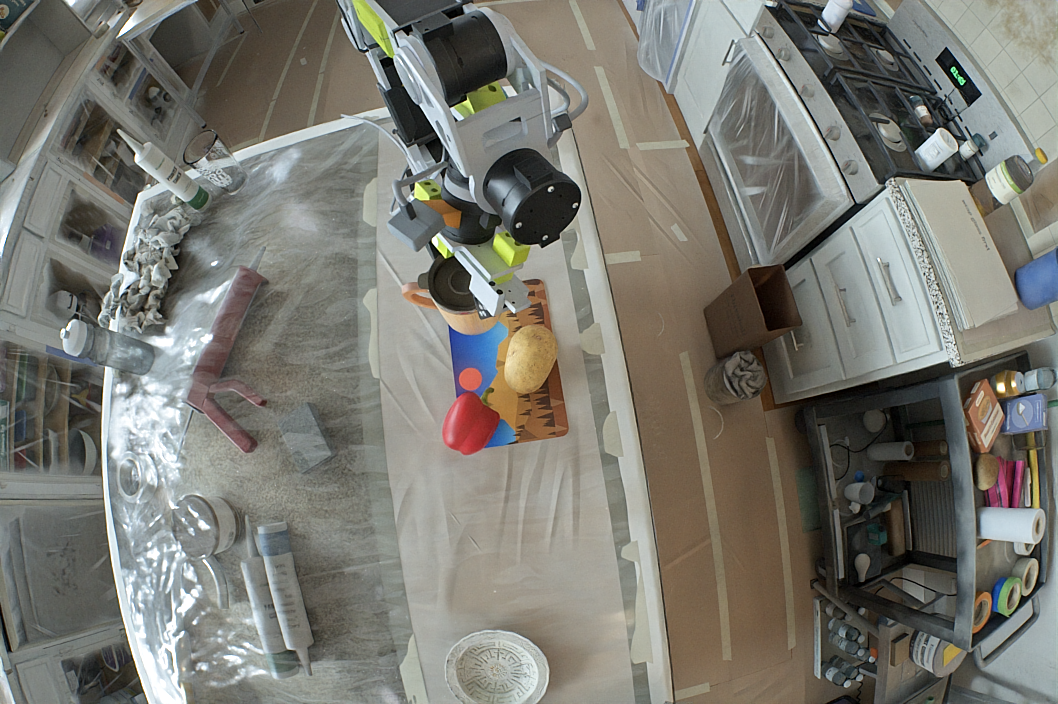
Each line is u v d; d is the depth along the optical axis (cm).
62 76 105.0
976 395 69.9
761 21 100.6
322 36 210.1
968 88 71.0
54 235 107.7
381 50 36.8
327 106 192.5
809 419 135.0
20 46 77.5
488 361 65.1
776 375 150.4
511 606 56.8
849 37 93.2
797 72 94.7
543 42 200.0
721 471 147.9
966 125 77.8
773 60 102.0
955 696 72.0
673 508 145.5
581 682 53.6
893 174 76.0
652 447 150.8
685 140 181.1
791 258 127.7
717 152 156.2
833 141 90.5
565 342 65.8
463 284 47.9
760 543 141.0
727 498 145.5
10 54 73.1
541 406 63.4
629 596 56.8
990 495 66.7
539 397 63.8
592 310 66.8
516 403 63.6
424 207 33.2
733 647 131.7
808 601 134.3
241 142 189.9
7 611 54.7
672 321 161.5
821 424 131.1
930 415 124.9
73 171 113.9
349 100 192.8
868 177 81.8
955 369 110.7
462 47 22.9
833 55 89.5
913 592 125.0
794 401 153.4
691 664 130.9
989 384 73.1
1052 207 58.3
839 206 94.5
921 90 88.9
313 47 207.6
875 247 86.5
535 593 57.2
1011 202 73.6
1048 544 62.7
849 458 132.4
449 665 52.4
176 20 181.1
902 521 120.1
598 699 52.8
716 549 141.2
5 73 74.9
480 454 62.0
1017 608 55.3
